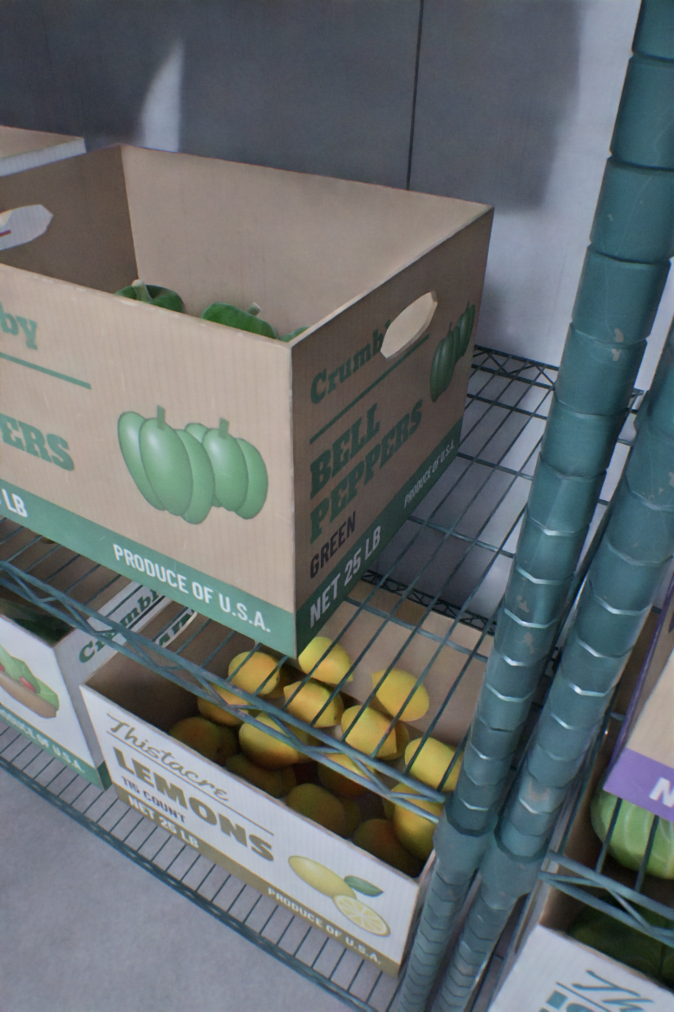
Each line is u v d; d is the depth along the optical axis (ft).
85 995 2.903
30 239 2.134
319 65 2.730
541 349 2.908
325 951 3.076
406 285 1.478
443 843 1.387
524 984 1.943
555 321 2.813
